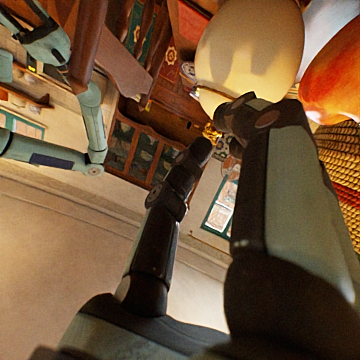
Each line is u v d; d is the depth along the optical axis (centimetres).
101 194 297.2
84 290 199.6
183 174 13.9
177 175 13.7
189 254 311.3
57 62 53.4
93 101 63.7
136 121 258.9
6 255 204.4
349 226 25.1
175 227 11.3
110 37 34.8
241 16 14.6
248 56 14.6
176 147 236.2
